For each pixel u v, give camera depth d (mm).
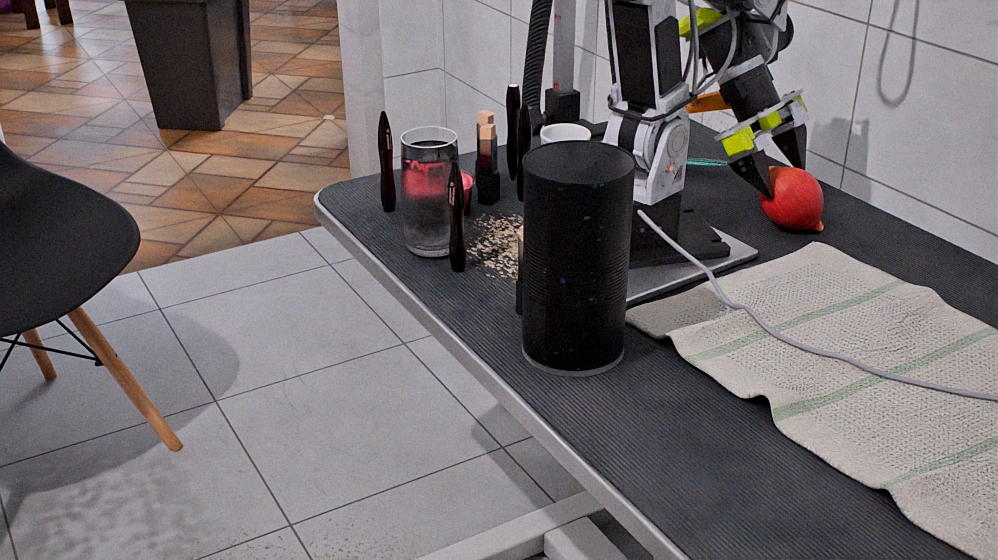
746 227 1283
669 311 1105
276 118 3365
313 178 2956
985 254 1321
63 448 1924
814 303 1115
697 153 1483
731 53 1187
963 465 884
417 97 2524
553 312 983
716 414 958
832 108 1479
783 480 879
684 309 1109
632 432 937
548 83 2110
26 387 2092
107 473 1861
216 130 3269
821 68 1478
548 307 983
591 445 922
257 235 2655
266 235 2655
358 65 2445
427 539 1710
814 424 935
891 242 1245
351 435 1948
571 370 1009
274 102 3493
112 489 1824
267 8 4500
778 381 994
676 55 1107
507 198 1362
